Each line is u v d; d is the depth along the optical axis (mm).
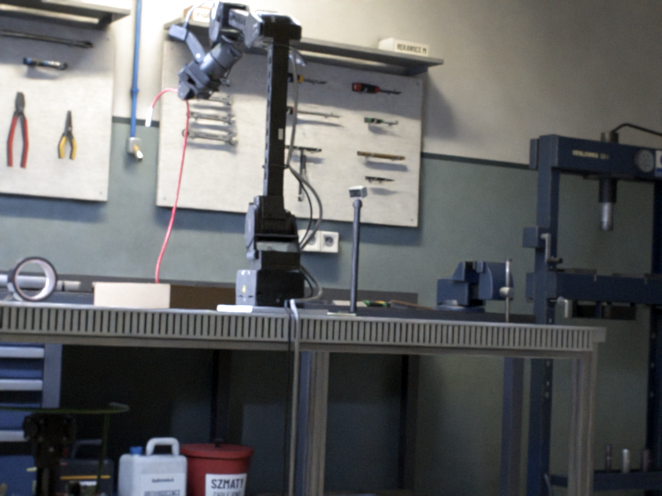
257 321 2360
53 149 4612
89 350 4701
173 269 4864
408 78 5342
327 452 5168
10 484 3803
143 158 4716
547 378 5252
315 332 2412
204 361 4918
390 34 5347
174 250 4868
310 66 5121
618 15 5944
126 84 4788
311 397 3767
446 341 2538
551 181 5281
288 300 2424
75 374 4674
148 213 4820
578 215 5809
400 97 5322
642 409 5971
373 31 5308
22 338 2208
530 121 5689
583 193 5826
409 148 5338
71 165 4643
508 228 5620
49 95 4609
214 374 4864
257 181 5000
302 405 4305
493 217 5583
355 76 5220
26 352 3799
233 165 4952
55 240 4647
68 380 4661
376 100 5266
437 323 2525
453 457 5459
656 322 5640
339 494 4933
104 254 4735
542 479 5230
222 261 4962
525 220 5665
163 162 4814
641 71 6006
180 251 4879
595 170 5334
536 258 5323
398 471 5259
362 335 2453
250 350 5012
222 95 4935
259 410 5026
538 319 5290
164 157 4816
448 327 2540
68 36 4647
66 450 4075
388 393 5310
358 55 5163
